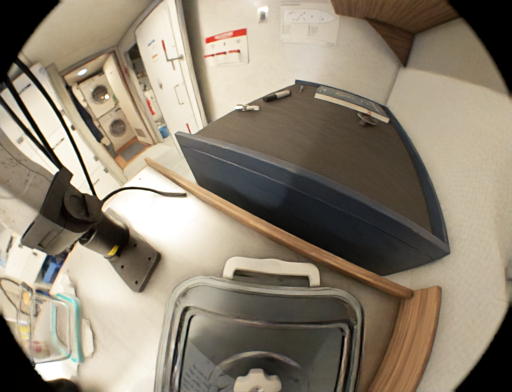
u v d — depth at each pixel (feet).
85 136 2.622
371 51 0.907
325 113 0.965
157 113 9.403
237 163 0.600
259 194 0.691
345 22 0.771
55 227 0.167
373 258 0.537
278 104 1.063
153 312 0.389
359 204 0.393
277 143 0.683
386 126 0.942
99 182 2.975
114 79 3.617
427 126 0.485
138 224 0.634
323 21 0.901
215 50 1.936
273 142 0.690
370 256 0.541
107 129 6.049
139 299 0.412
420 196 0.455
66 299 0.267
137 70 6.422
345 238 0.562
